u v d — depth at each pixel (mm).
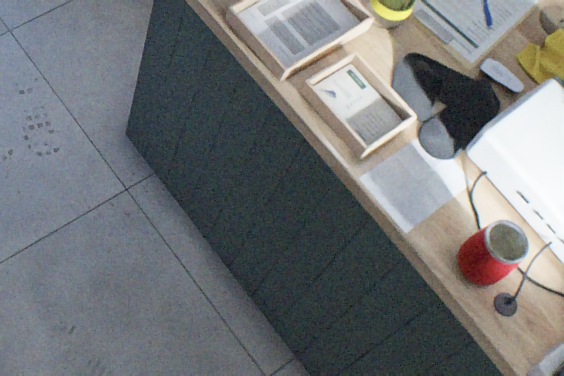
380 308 1623
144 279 2175
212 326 2114
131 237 2236
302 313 1934
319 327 1889
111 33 2585
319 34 1666
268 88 1631
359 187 1508
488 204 1491
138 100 2210
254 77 1658
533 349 1345
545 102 1492
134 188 2313
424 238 1452
